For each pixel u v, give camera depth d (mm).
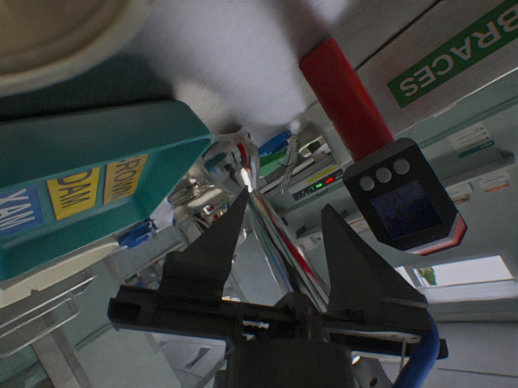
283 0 120
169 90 138
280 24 136
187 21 102
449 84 239
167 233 4194
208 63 134
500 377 1746
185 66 127
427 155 2038
